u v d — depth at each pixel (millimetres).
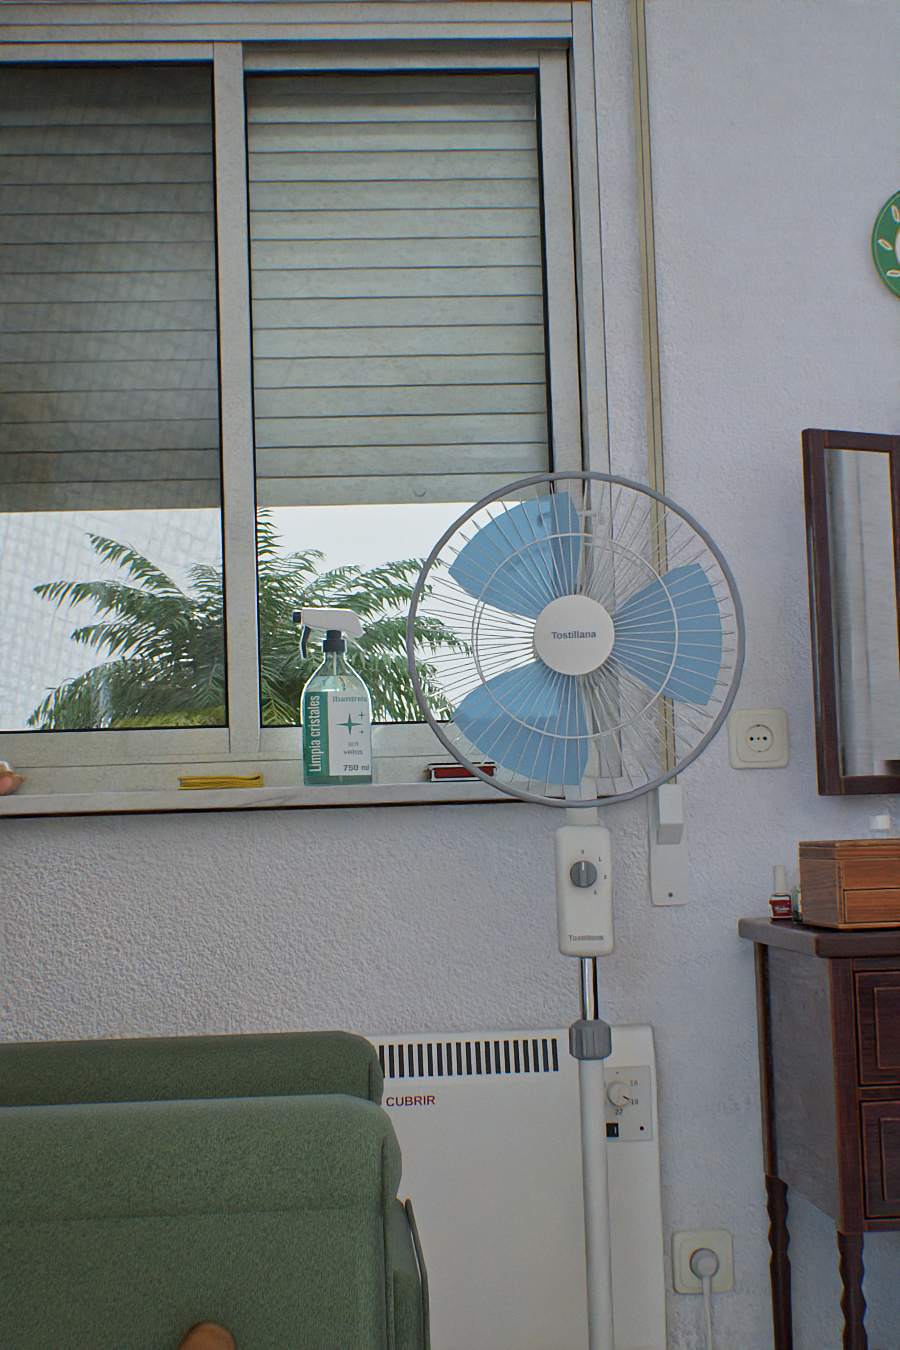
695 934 2764
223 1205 1849
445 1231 2634
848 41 2882
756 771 2787
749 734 2789
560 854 2496
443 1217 2635
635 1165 2656
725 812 2780
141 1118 1875
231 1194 1847
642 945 2758
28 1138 1852
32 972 2705
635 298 2832
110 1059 2476
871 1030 2322
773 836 2781
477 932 2746
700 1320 2721
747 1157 2743
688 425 2821
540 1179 2647
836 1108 2314
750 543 2813
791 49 2876
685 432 2820
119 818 2729
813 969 2432
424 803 2858
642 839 2770
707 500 2814
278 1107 1895
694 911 2766
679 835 2753
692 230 2845
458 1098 2649
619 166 2846
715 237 2846
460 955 2742
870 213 2863
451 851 2753
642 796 2775
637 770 2777
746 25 2874
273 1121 1872
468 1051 2664
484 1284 2631
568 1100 2657
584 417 2847
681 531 2808
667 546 2806
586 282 2833
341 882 2740
